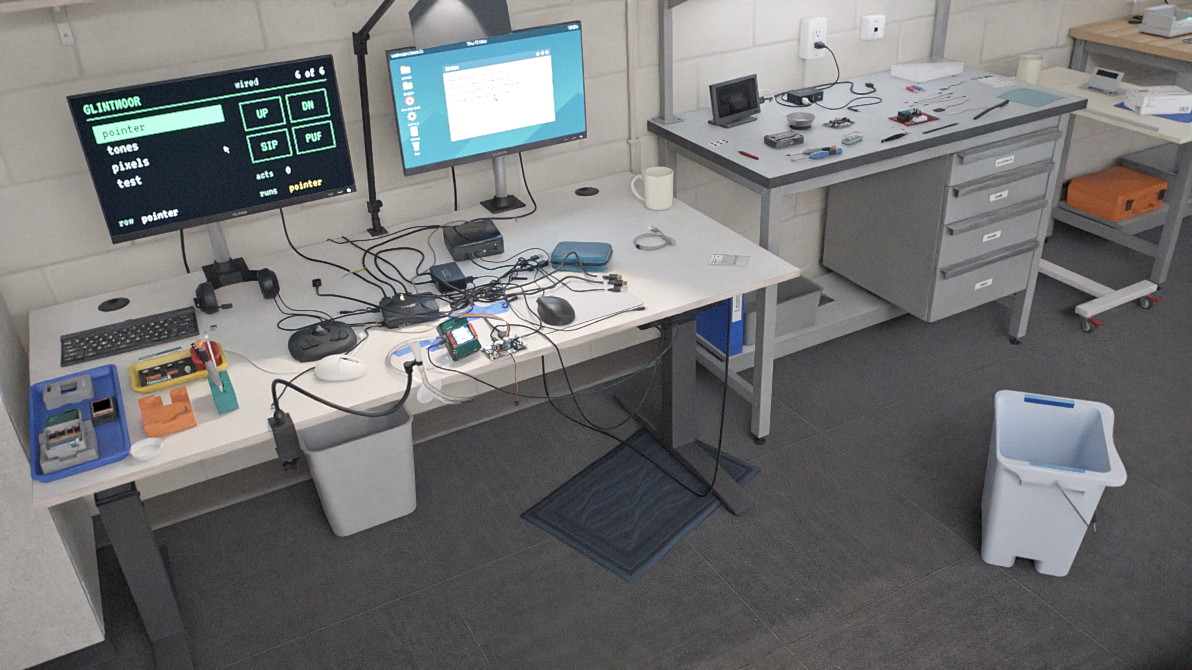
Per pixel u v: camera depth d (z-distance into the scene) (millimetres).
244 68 2021
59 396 1807
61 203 2177
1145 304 3440
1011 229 2991
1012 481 2225
